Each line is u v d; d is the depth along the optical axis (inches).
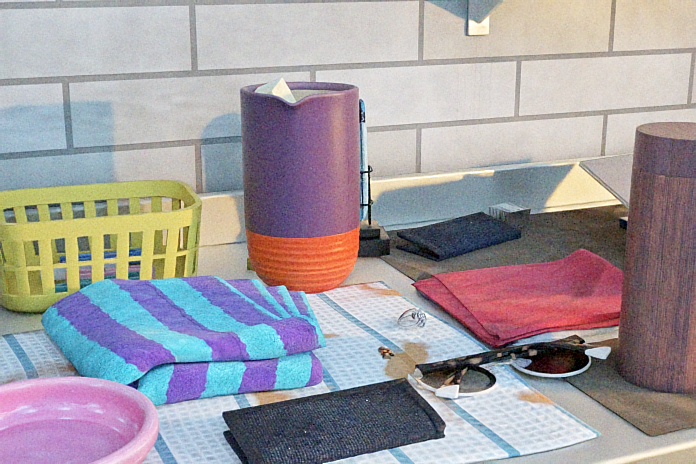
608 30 42.75
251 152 30.85
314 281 31.49
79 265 30.39
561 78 42.45
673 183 23.78
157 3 35.08
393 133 40.00
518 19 40.90
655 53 44.03
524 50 41.38
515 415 23.82
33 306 30.40
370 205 36.54
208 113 36.82
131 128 35.85
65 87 34.59
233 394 25.00
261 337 24.79
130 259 30.86
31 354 27.33
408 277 34.06
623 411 24.17
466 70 40.56
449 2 39.49
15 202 33.51
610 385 25.56
